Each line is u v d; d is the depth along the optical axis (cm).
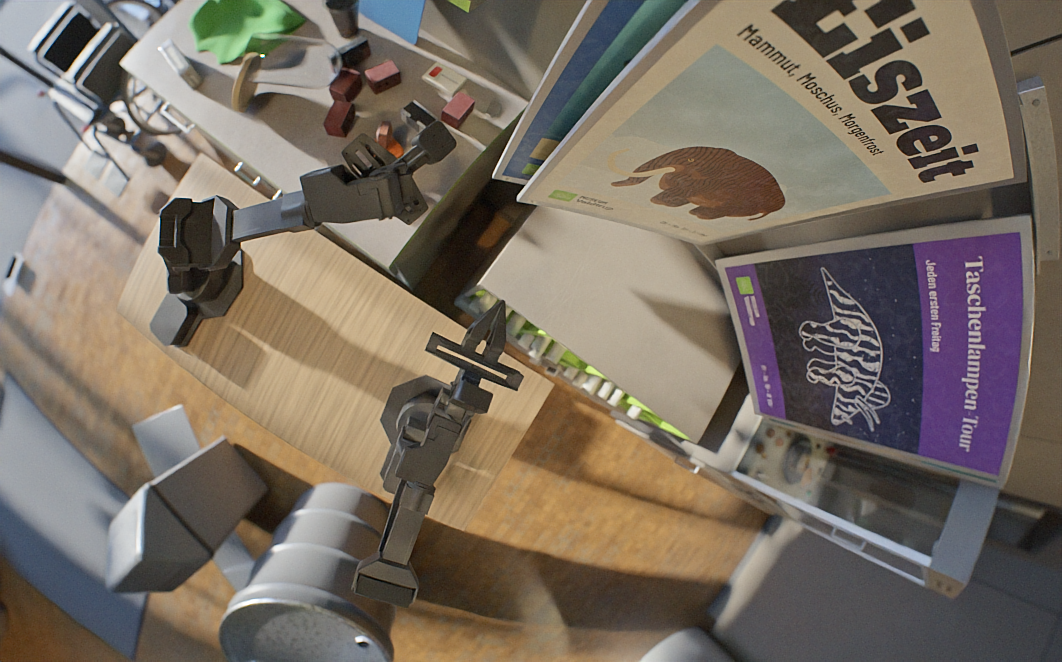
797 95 24.7
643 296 97.2
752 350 90.1
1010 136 13.9
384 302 73.2
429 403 69.5
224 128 57.3
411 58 71.3
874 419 57.3
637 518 208.3
